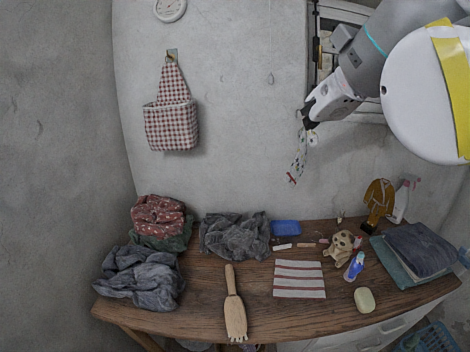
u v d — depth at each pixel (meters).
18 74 0.223
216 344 0.826
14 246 0.220
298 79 0.576
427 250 0.402
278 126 0.645
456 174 0.677
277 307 0.440
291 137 0.659
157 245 0.599
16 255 0.220
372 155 0.669
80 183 0.449
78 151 0.441
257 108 0.623
